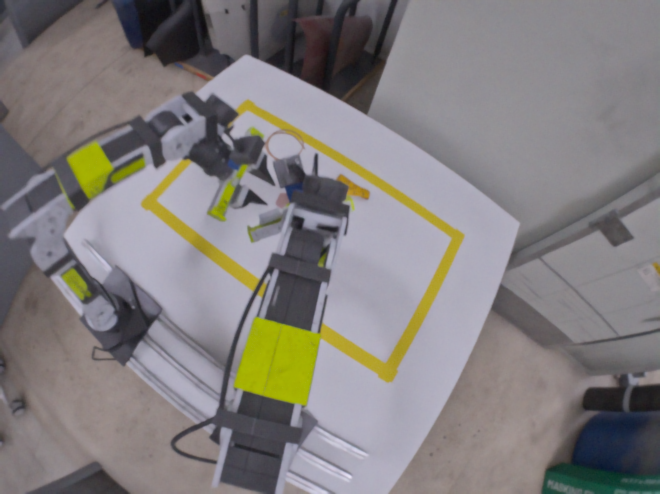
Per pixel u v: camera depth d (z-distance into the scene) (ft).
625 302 2.701
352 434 2.169
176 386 2.087
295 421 0.809
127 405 3.772
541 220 3.102
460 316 2.603
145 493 3.301
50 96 5.287
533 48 1.711
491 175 3.109
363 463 2.096
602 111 1.674
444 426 4.385
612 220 2.148
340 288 2.533
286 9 5.229
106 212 2.419
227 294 2.383
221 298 2.366
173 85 5.749
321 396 2.239
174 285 2.334
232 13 4.243
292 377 0.883
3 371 3.267
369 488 2.025
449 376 2.418
